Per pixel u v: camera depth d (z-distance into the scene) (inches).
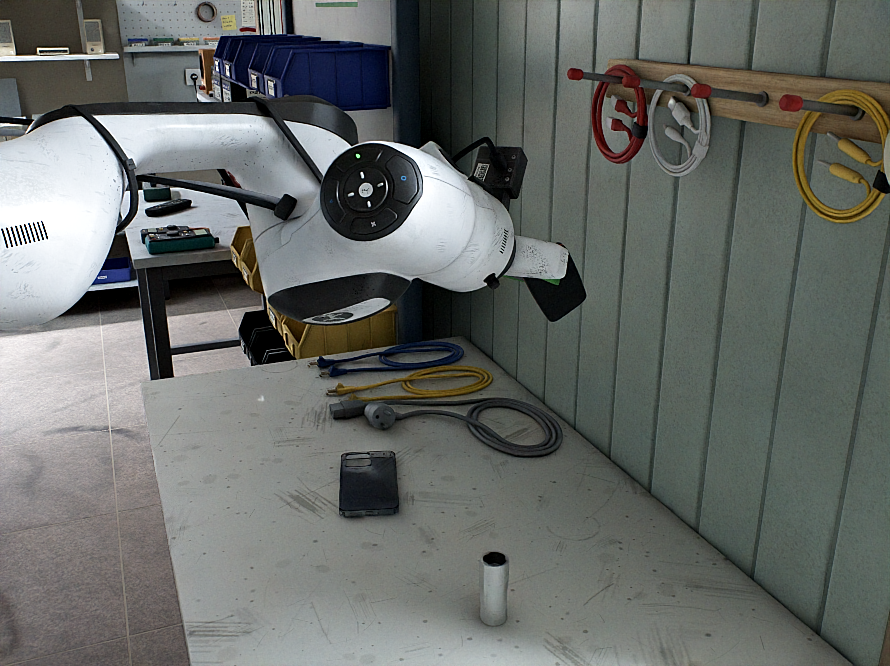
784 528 35.59
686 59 37.48
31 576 92.98
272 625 34.73
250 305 176.94
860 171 29.69
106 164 21.65
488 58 55.60
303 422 51.65
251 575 37.79
